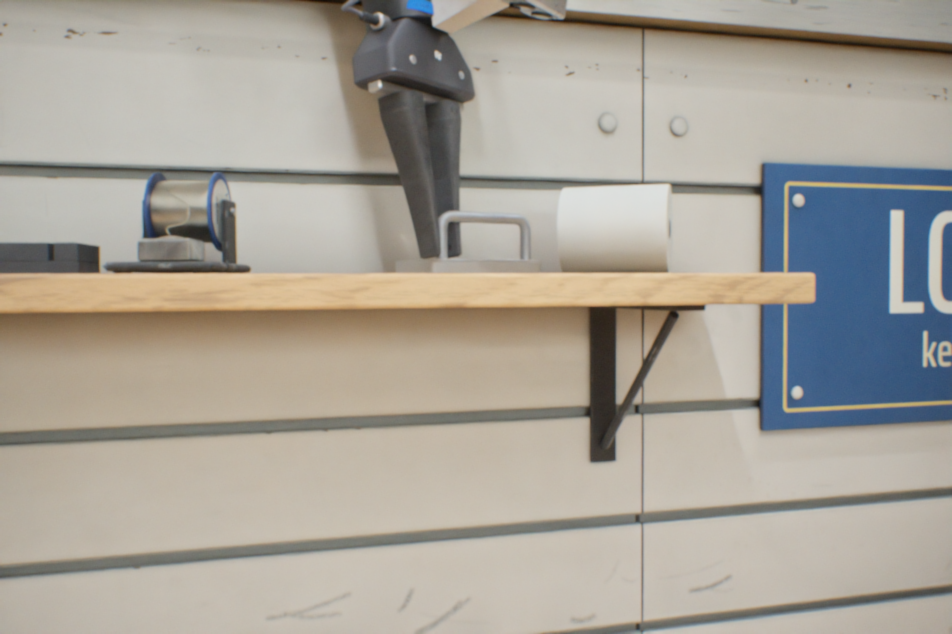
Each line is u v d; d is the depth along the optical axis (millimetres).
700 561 820
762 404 825
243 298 531
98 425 674
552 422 775
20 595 663
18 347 657
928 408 875
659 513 818
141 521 685
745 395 827
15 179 653
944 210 872
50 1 655
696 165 805
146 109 676
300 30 705
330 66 713
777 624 845
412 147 586
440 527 750
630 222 645
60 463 667
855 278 847
